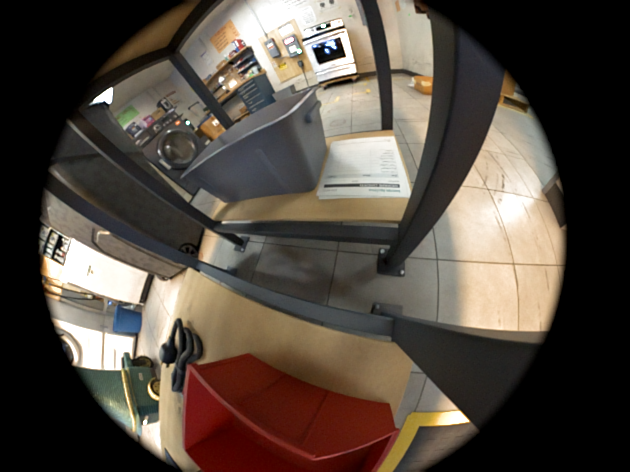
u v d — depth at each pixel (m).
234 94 2.634
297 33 1.238
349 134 0.432
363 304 0.359
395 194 0.259
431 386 0.173
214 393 0.091
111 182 0.315
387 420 0.076
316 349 0.190
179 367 0.220
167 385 0.232
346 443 0.052
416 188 0.140
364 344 0.169
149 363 0.514
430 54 0.536
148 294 0.988
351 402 0.119
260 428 0.063
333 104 1.239
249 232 0.413
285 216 0.352
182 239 0.710
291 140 0.221
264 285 0.513
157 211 0.577
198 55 1.481
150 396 0.275
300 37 1.317
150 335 0.692
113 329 0.577
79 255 0.372
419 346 0.081
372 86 1.283
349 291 0.392
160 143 0.929
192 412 0.090
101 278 0.553
